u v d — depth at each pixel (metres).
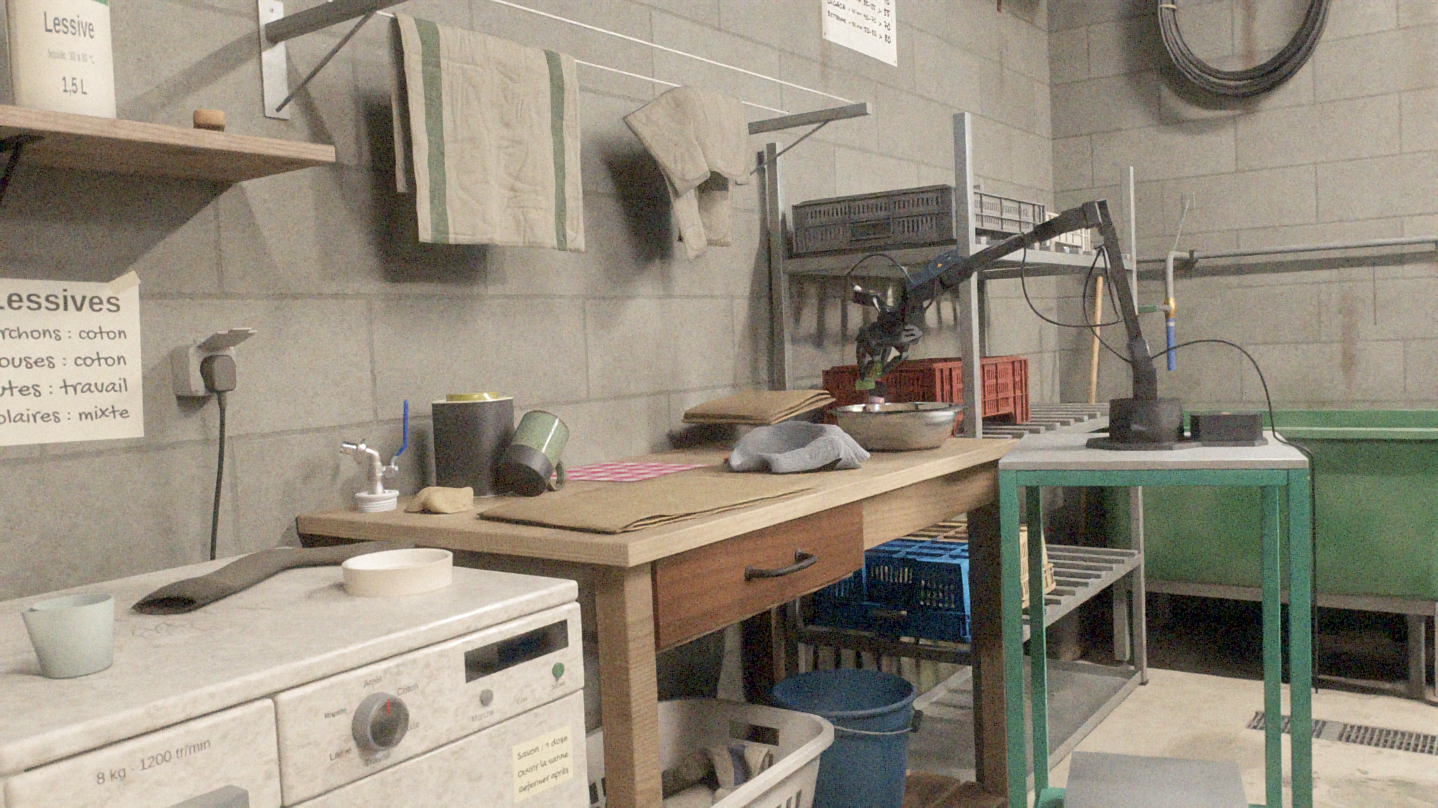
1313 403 3.889
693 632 1.445
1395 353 3.737
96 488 1.456
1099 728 3.124
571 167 1.966
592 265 2.229
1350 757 2.829
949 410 2.137
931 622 2.566
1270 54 3.889
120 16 1.484
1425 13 3.620
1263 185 3.932
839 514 1.747
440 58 1.724
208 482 1.581
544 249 2.122
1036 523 2.337
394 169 1.843
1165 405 1.996
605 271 2.260
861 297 2.231
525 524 1.498
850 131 3.071
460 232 1.755
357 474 1.782
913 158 3.380
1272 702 2.205
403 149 1.705
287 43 1.685
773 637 2.616
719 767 1.992
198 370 1.521
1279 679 2.198
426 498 1.621
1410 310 3.704
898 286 3.294
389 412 1.833
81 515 1.441
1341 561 3.228
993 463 2.276
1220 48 3.980
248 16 1.634
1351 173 3.774
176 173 1.505
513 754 1.196
